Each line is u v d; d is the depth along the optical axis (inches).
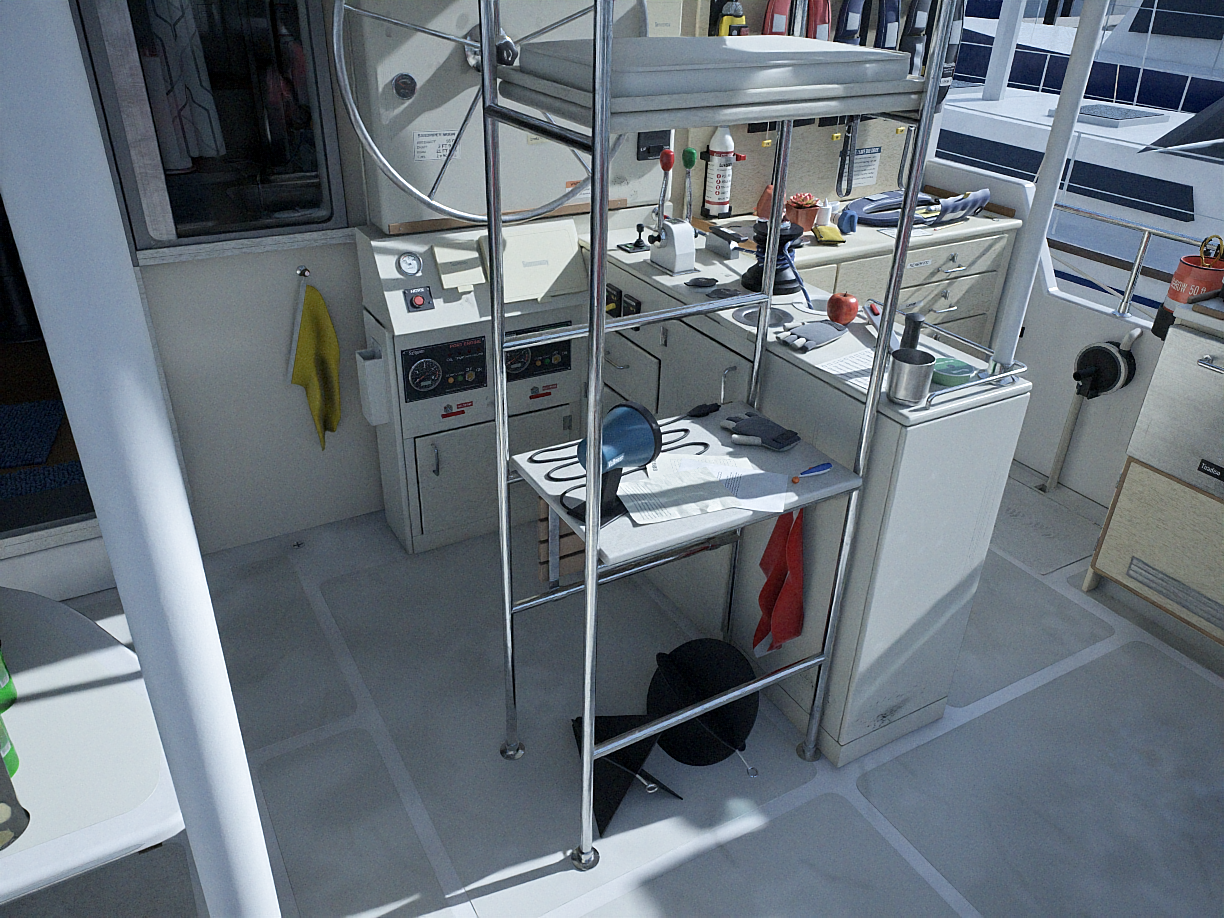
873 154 133.72
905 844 78.93
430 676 94.85
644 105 49.86
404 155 93.93
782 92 53.96
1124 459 123.72
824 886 75.13
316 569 110.27
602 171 49.14
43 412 141.86
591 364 54.62
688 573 100.60
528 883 74.58
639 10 95.23
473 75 93.90
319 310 104.41
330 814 79.88
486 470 112.53
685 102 51.03
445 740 87.42
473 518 114.75
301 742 86.88
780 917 72.65
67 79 13.34
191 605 17.83
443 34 87.23
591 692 67.22
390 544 115.15
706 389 89.44
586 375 111.38
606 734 84.92
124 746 49.18
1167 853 79.05
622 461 63.45
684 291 91.27
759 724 90.30
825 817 80.99
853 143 127.01
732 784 83.81
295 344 104.74
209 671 18.69
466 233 100.62
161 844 76.93
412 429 105.52
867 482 73.47
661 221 94.60
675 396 94.70
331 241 101.42
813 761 86.34
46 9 12.88
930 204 133.91
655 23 100.38
